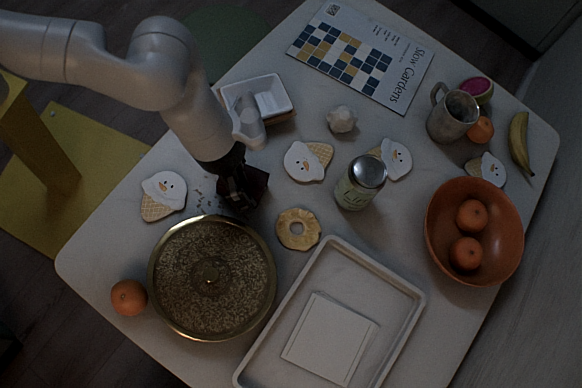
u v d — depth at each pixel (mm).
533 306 673
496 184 843
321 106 852
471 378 698
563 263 668
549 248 752
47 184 1364
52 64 386
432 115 833
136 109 1602
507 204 784
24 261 1346
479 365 705
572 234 698
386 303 735
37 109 1541
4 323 1163
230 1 1850
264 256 689
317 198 785
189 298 649
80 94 1590
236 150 596
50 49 378
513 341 657
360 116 858
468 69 951
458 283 769
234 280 669
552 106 1284
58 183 1320
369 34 932
